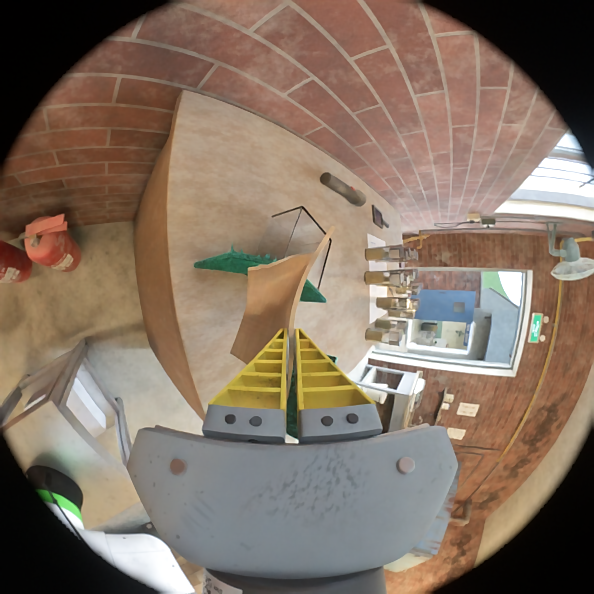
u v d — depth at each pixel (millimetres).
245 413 68
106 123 143
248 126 244
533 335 1170
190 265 210
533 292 1167
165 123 217
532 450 914
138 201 498
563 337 849
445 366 2110
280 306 194
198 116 180
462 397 1877
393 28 62
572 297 741
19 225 185
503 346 3594
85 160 193
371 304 639
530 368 1199
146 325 667
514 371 1398
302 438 61
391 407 2632
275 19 68
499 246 1406
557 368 884
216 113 198
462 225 1265
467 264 1720
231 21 61
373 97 211
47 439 108
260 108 245
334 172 445
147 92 130
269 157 285
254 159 263
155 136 241
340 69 156
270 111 257
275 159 296
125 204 480
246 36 89
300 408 71
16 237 213
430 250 1996
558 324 914
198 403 227
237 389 79
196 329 219
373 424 63
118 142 205
